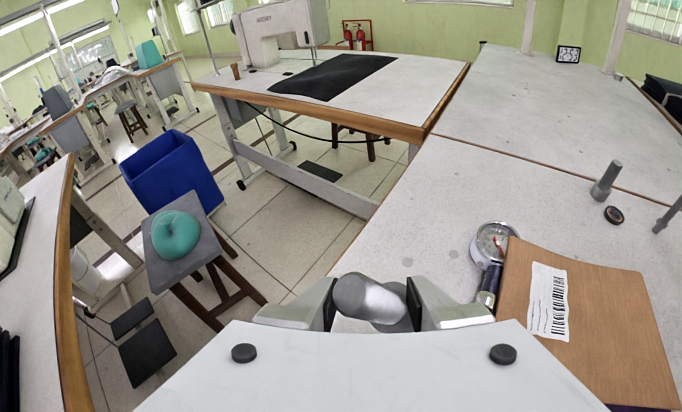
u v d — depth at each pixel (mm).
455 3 2448
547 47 2053
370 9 3156
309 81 731
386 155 1631
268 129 2152
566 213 251
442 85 632
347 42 3481
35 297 197
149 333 701
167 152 1286
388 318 102
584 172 298
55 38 1934
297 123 2168
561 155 341
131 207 1479
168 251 596
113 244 867
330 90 666
